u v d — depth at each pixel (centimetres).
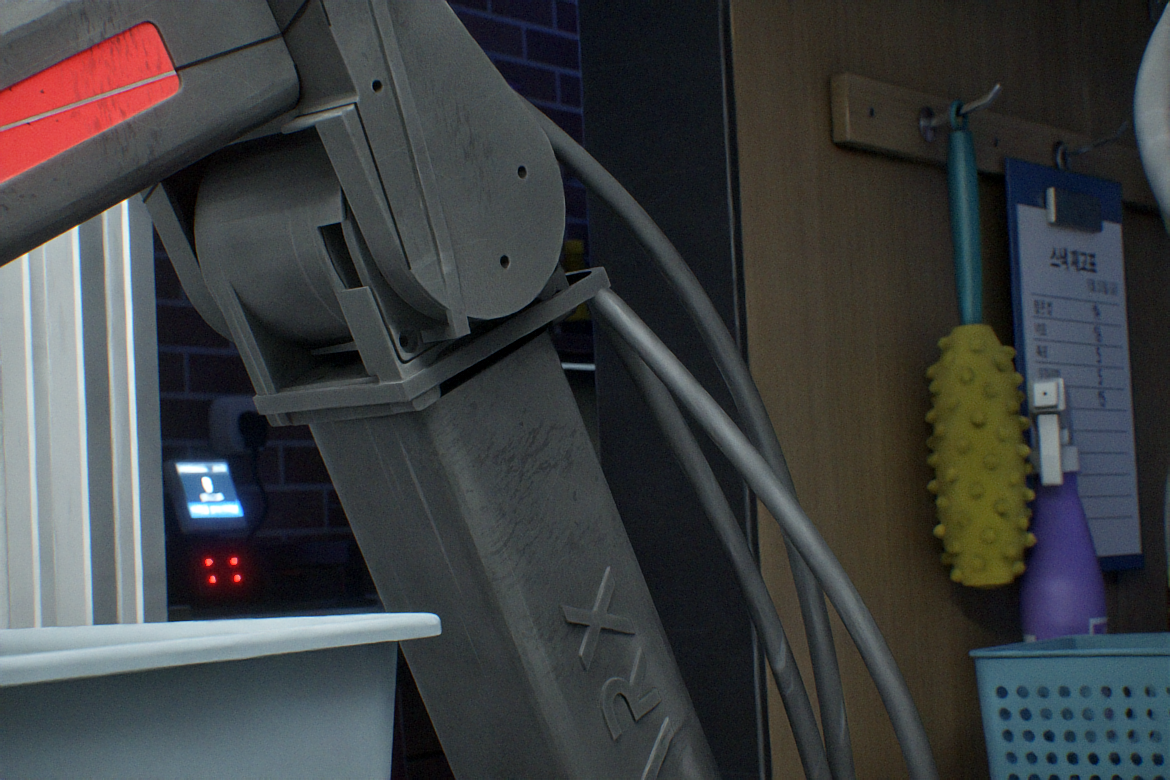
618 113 153.5
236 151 62.0
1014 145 180.7
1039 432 165.7
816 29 159.9
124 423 90.1
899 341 166.3
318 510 387.4
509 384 61.4
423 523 61.6
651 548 151.5
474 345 60.0
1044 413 165.9
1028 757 151.2
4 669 34.6
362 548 63.7
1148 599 198.9
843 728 66.7
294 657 42.5
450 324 58.3
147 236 91.2
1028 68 187.3
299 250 59.3
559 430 62.5
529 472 61.7
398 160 57.4
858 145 161.6
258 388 62.7
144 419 90.3
